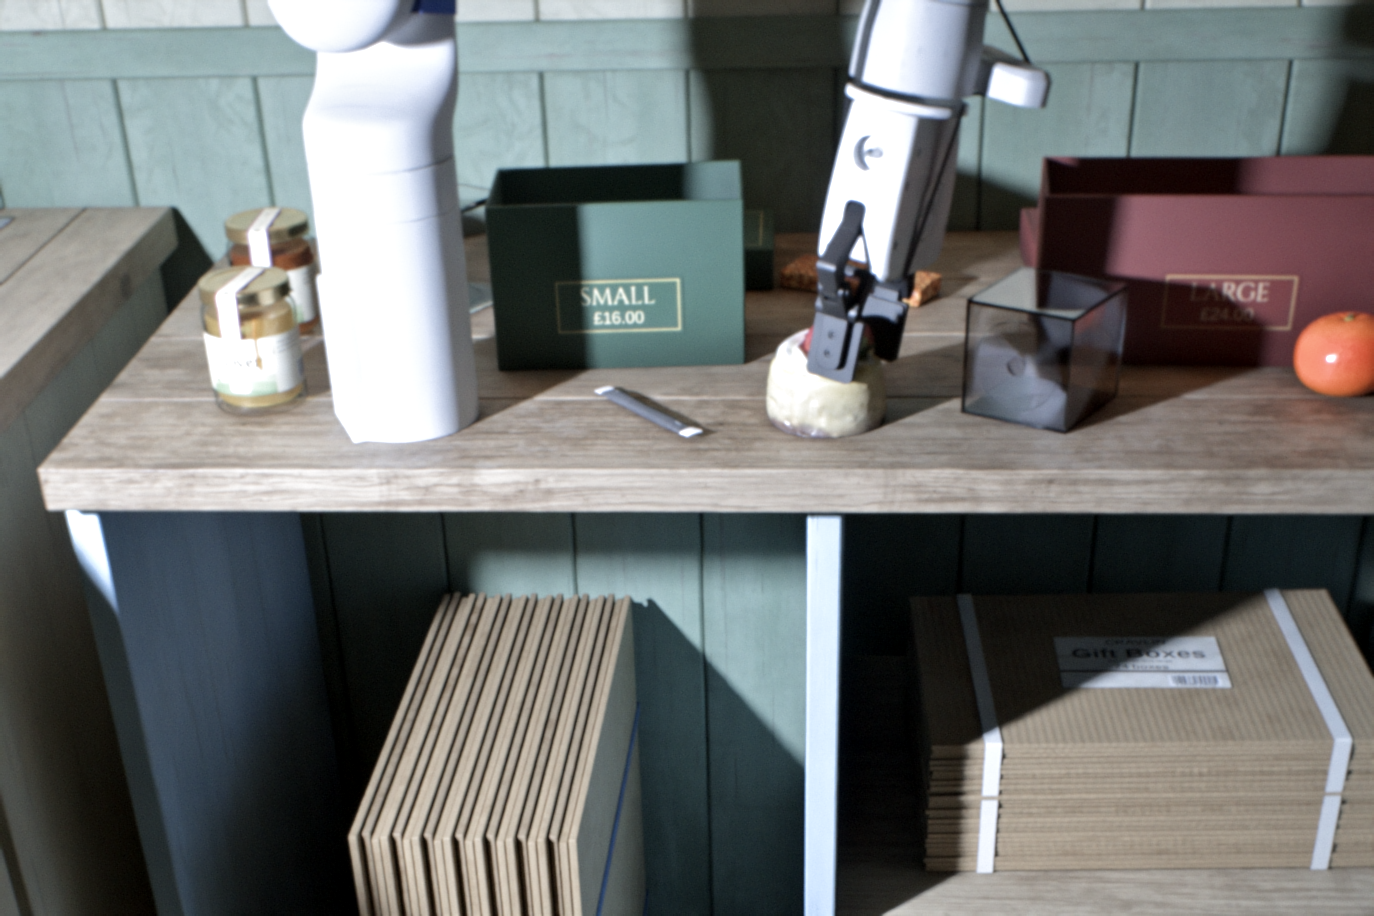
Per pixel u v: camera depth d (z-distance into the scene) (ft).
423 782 5.188
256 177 5.469
